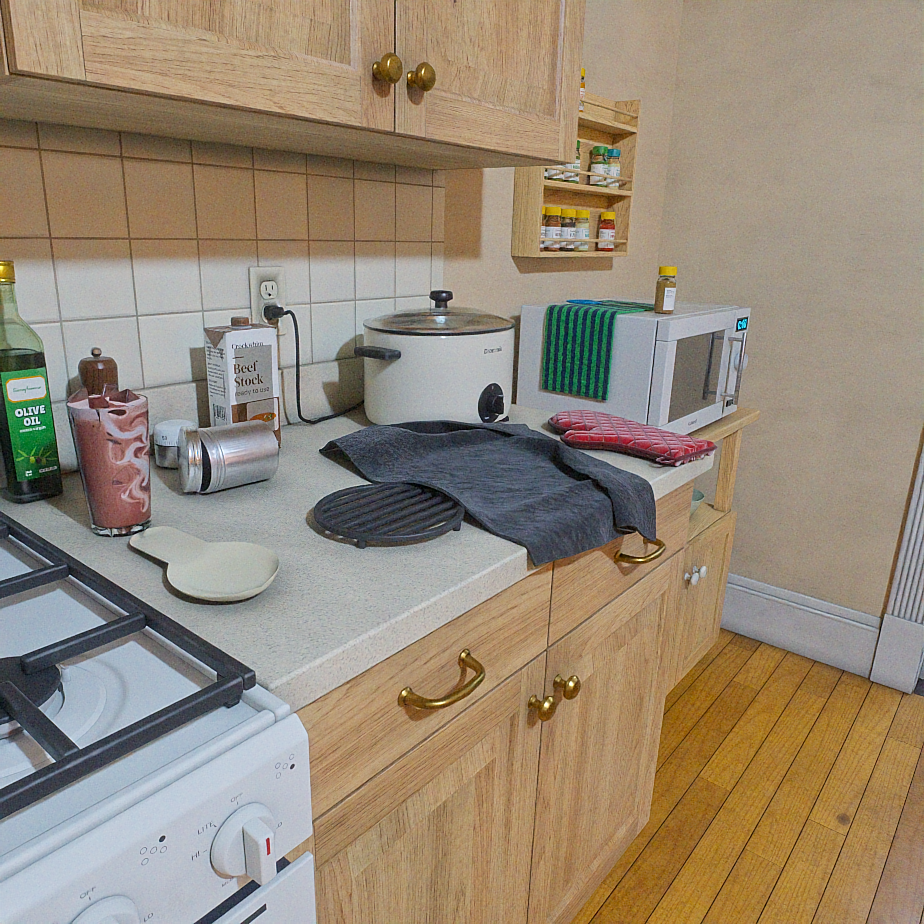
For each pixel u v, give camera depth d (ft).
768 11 6.588
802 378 7.092
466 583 2.434
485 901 3.258
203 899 1.593
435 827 2.790
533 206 5.509
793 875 4.950
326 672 1.992
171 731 1.708
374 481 3.327
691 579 6.128
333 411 4.544
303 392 4.328
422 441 3.774
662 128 7.233
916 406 6.530
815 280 6.832
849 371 6.815
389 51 3.001
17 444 2.897
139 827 1.441
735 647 7.747
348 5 2.829
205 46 2.400
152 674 1.924
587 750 3.810
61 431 3.290
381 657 2.163
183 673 1.933
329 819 2.279
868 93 6.246
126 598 2.044
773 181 6.874
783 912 4.670
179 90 2.365
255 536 2.733
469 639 2.689
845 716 6.650
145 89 2.281
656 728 4.613
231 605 2.229
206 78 2.426
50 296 3.177
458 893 3.045
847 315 6.725
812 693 6.982
